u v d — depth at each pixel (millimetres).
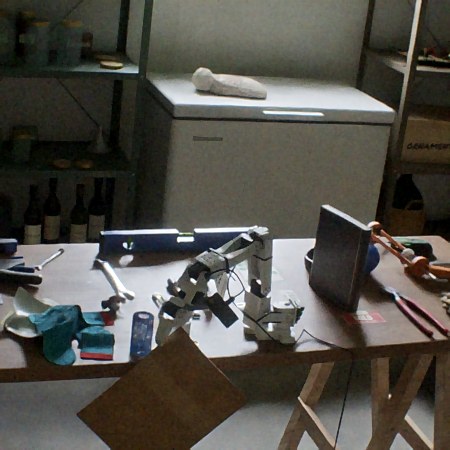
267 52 4035
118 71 3459
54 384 3049
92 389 3050
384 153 3695
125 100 3919
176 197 3482
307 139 3560
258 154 3519
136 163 3609
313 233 3733
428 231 4507
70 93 3824
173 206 3492
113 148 3870
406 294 2268
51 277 2136
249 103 3453
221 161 3482
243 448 2828
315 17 4041
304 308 1975
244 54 4006
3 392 2961
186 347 1788
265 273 1880
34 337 1861
